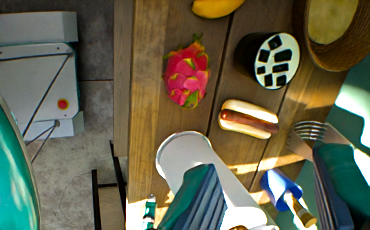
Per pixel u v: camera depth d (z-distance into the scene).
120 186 0.969
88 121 1.125
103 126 1.163
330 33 0.336
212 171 0.094
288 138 0.482
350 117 0.438
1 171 0.263
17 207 0.307
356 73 0.401
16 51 0.667
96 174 1.298
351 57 0.344
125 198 0.915
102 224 1.382
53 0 0.719
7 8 0.698
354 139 0.439
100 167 1.336
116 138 1.069
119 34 0.751
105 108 1.096
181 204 0.080
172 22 0.311
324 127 0.474
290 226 0.687
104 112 1.110
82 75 0.956
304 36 0.302
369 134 0.403
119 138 1.072
